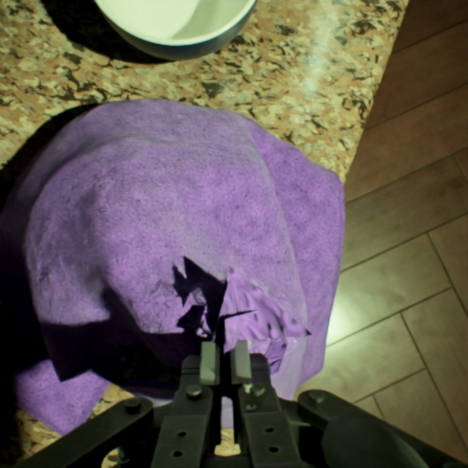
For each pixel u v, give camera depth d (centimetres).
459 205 135.6
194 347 25.9
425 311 133.1
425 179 135.9
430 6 139.7
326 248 41.1
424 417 131.0
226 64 41.5
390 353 131.9
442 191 135.8
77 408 38.6
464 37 139.3
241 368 21.9
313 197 39.9
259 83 41.5
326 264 41.3
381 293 133.1
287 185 39.8
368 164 135.6
